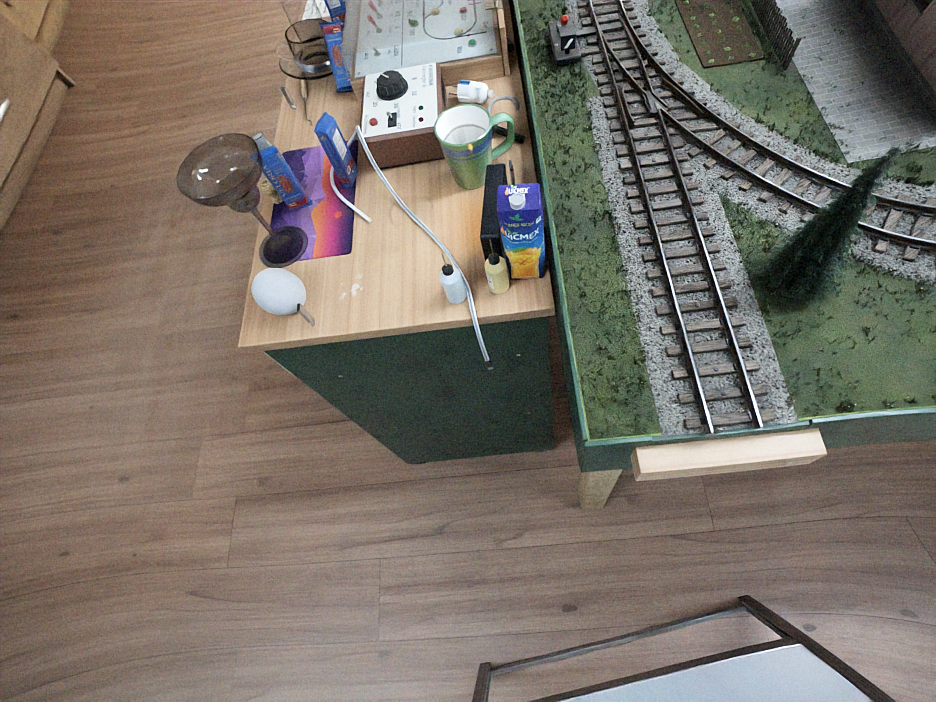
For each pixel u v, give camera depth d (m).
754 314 0.561
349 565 1.318
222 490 1.459
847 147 0.645
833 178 0.619
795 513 1.218
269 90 2.273
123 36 2.648
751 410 0.509
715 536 1.224
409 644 1.216
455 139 0.756
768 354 0.539
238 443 1.518
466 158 0.706
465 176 0.743
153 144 2.228
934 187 0.600
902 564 1.148
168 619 1.320
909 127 0.644
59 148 2.300
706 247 0.599
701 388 0.519
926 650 1.091
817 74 0.708
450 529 1.321
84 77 2.523
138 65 2.524
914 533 1.170
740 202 0.631
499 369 0.846
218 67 2.422
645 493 1.291
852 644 1.098
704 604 1.163
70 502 1.512
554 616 1.199
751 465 0.523
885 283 0.557
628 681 0.917
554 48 0.786
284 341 0.700
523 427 1.160
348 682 1.197
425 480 1.387
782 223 0.607
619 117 0.721
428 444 1.239
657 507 1.273
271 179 0.737
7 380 1.750
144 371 1.686
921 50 0.664
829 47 0.727
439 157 0.797
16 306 1.901
